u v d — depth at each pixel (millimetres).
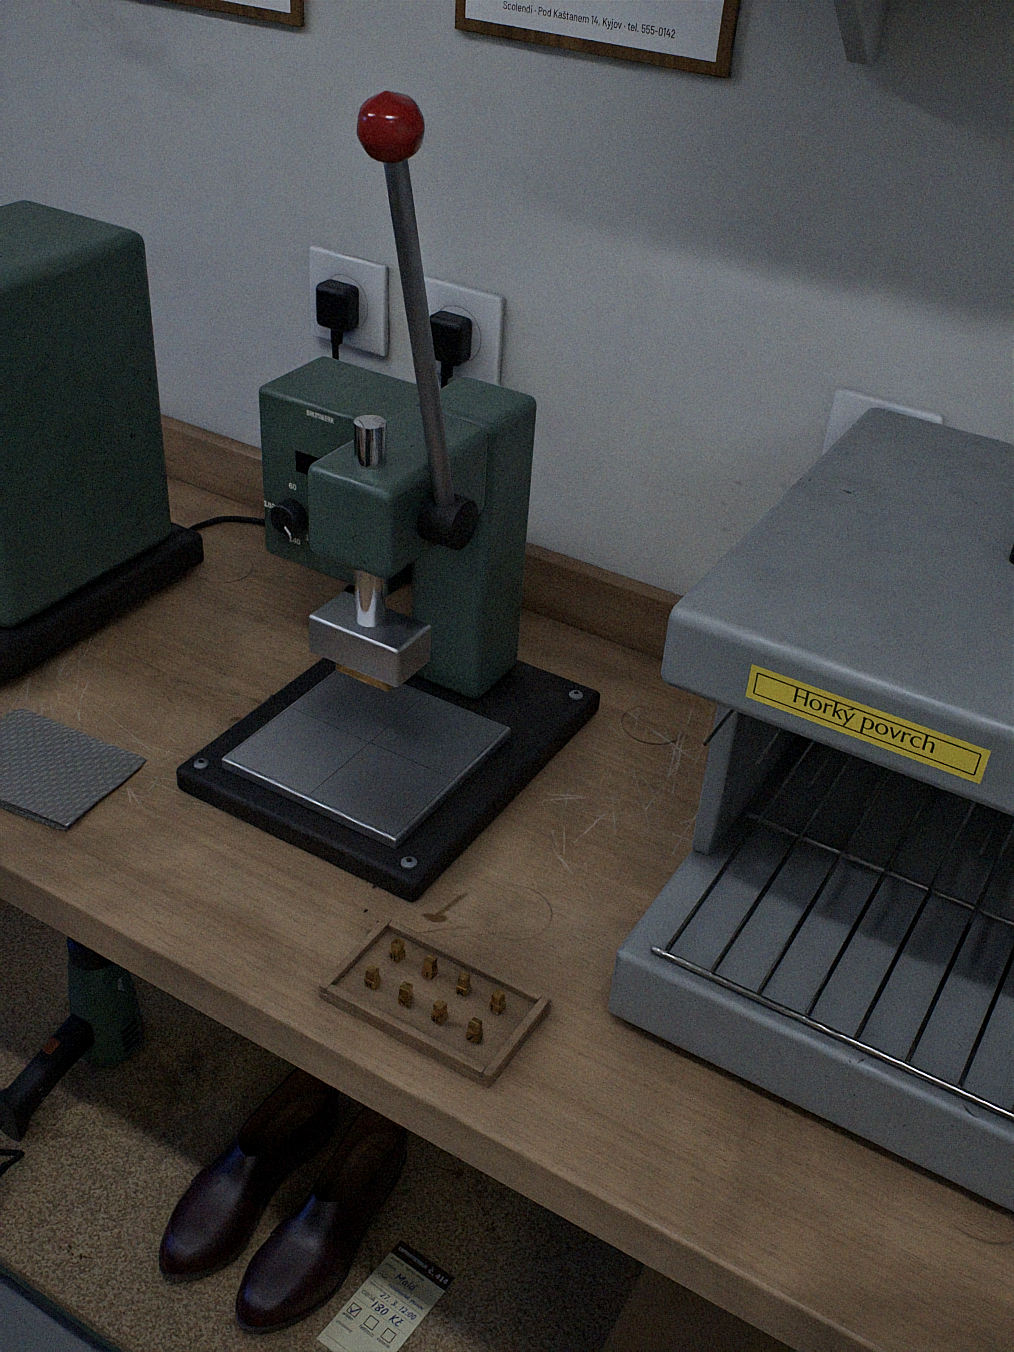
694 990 815
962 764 643
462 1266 1485
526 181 1092
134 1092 1644
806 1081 801
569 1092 832
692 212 1032
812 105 950
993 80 883
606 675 1196
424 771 1024
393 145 709
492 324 1163
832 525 771
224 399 1386
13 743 1062
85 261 1045
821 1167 799
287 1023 863
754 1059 816
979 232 932
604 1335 1432
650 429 1142
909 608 703
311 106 1164
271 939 919
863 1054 780
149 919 927
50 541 1114
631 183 1047
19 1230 1489
